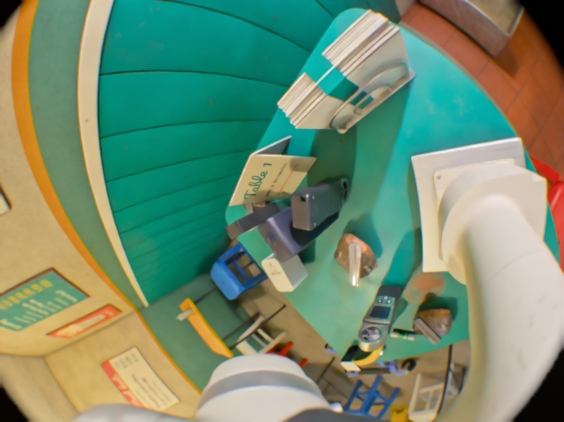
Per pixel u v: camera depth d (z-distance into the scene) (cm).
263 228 25.7
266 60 44.7
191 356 171.5
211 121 53.2
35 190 23.8
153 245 88.8
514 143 9.9
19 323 27.6
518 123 30.8
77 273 56.7
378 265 30.7
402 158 23.4
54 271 42.3
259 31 34.8
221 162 74.2
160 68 29.4
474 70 38.4
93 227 49.6
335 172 31.1
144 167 48.7
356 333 38.2
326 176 32.4
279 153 35.3
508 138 11.2
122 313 147.0
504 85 29.3
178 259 131.3
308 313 46.8
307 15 35.6
